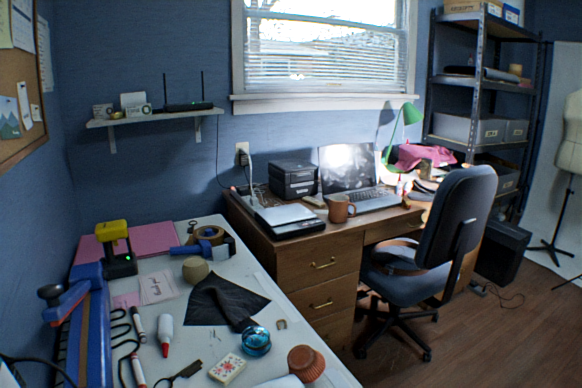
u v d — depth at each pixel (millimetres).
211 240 1056
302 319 773
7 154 571
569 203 2403
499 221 2077
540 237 2624
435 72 2078
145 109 1204
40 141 812
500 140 2018
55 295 433
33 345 540
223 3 1343
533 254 2359
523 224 2820
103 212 1413
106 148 1330
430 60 1985
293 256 1168
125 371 589
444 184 1049
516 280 2055
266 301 835
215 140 1560
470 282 1987
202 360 639
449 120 2012
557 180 2491
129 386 554
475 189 1107
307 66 1650
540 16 2436
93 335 583
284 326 748
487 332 1610
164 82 1305
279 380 542
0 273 477
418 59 1971
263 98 1554
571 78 2196
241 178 1692
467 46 2151
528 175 2818
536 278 2054
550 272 2108
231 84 1501
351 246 1288
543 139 2562
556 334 1507
